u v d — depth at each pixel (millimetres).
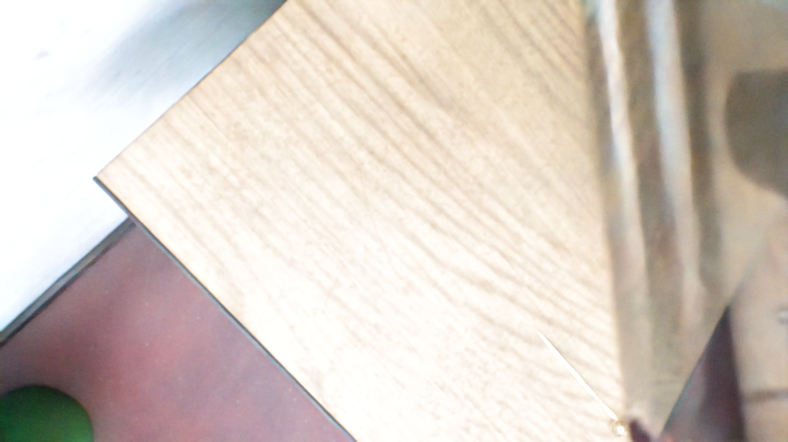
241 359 1009
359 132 232
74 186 396
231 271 236
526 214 244
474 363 252
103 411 1001
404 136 234
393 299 245
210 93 225
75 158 333
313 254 238
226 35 357
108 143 364
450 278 245
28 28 166
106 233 830
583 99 238
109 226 781
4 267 454
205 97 225
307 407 1034
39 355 976
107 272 964
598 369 258
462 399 255
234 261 236
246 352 1008
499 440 259
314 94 228
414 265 243
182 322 989
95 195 490
